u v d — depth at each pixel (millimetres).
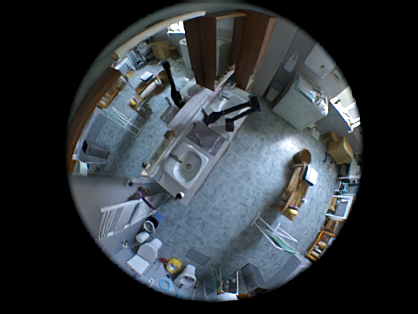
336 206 1578
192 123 1277
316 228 1571
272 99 2247
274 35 918
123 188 730
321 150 2049
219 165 2013
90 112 191
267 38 672
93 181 401
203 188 1919
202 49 583
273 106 2319
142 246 1219
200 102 1182
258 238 1654
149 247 1226
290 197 1414
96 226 456
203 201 1863
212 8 339
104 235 480
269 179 1934
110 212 542
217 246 1638
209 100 1313
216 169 1997
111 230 693
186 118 1132
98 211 479
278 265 1407
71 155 159
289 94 1562
